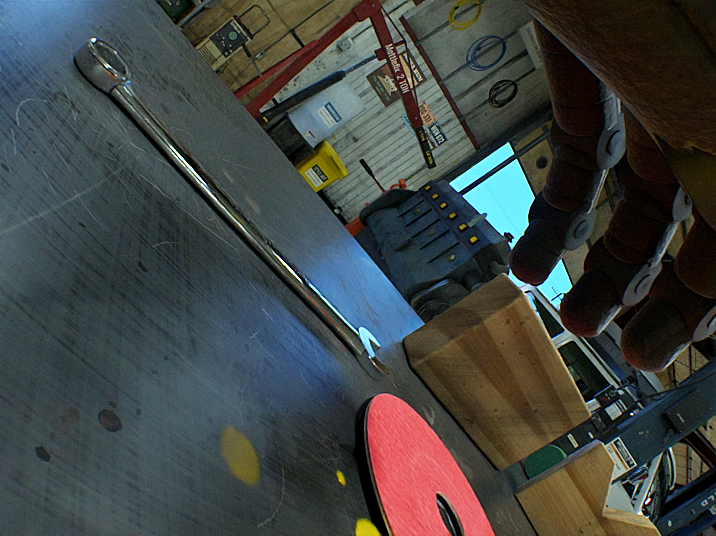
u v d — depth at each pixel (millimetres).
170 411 72
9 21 92
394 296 392
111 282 79
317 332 165
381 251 2015
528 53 4680
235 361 102
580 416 288
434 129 5031
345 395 149
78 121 100
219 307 112
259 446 89
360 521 102
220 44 3842
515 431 289
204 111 213
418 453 161
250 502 74
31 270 62
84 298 70
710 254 74
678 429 2287
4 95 77
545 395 278
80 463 50
